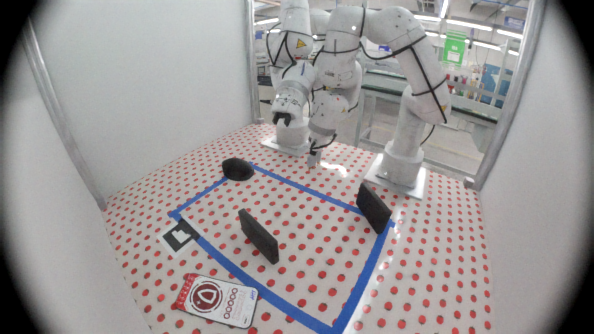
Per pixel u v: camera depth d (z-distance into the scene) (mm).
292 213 466
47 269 89
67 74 292
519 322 146
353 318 255
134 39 411
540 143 230
